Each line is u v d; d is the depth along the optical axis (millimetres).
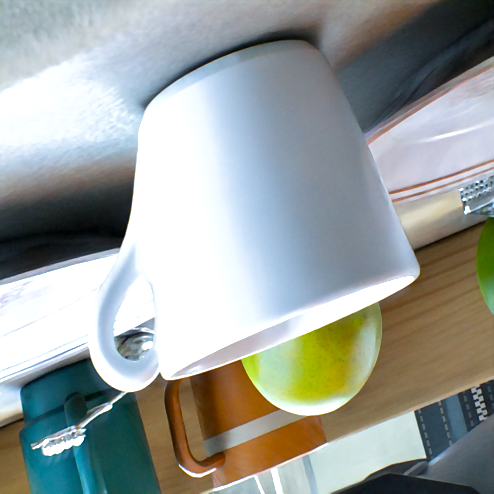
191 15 220
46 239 338
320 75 251
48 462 659
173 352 244
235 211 236
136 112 264
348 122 251
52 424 659
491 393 878
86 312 444
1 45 216
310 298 229
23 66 217
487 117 408
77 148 273
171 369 247
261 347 290
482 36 303
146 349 639
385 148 377
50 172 283
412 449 5734
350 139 248
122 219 363
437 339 809
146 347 639
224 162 238
